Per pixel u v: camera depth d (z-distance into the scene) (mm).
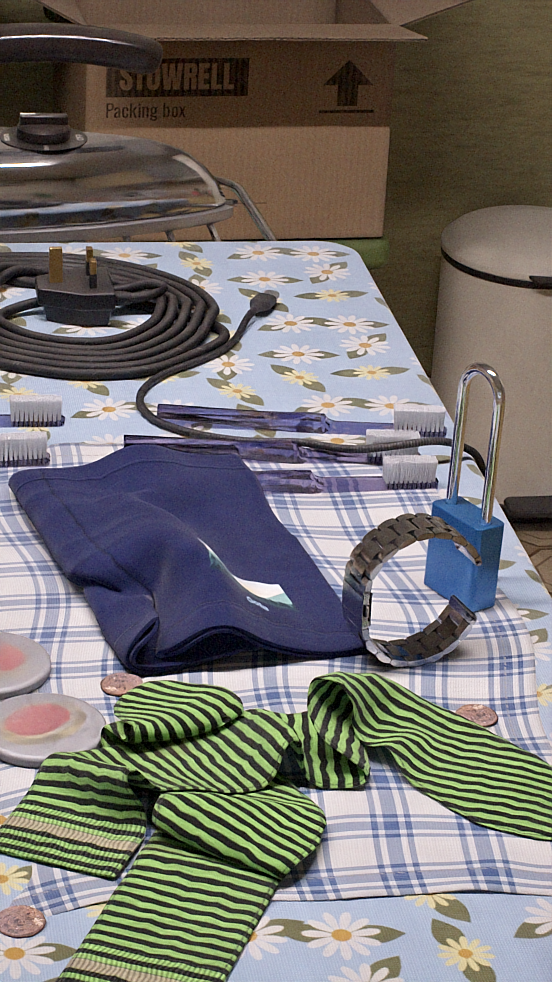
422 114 3385
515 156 3433
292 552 1286
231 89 2856
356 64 2872
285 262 1692
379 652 1181
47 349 1514
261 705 1152
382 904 1015
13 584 1248
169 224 1778
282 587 1247
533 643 1223
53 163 1737
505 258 3227
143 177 1763
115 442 1411
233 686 1167
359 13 3025
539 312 3236
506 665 1199
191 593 1192
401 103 3373
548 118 3417
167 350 1528
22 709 1125
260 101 2869
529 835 1060
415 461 1369
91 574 1223
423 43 3342
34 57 1722
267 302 1595
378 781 1098
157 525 1233
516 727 1147
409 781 1095
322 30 2771
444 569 1254
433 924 1005
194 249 1706
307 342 1563
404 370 1530
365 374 1521
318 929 997
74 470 1339
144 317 1587
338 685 1124
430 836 1061
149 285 1582
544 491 3350
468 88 3380
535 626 1239
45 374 1488
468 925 1005
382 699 1131
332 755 1111
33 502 1298
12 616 1218
